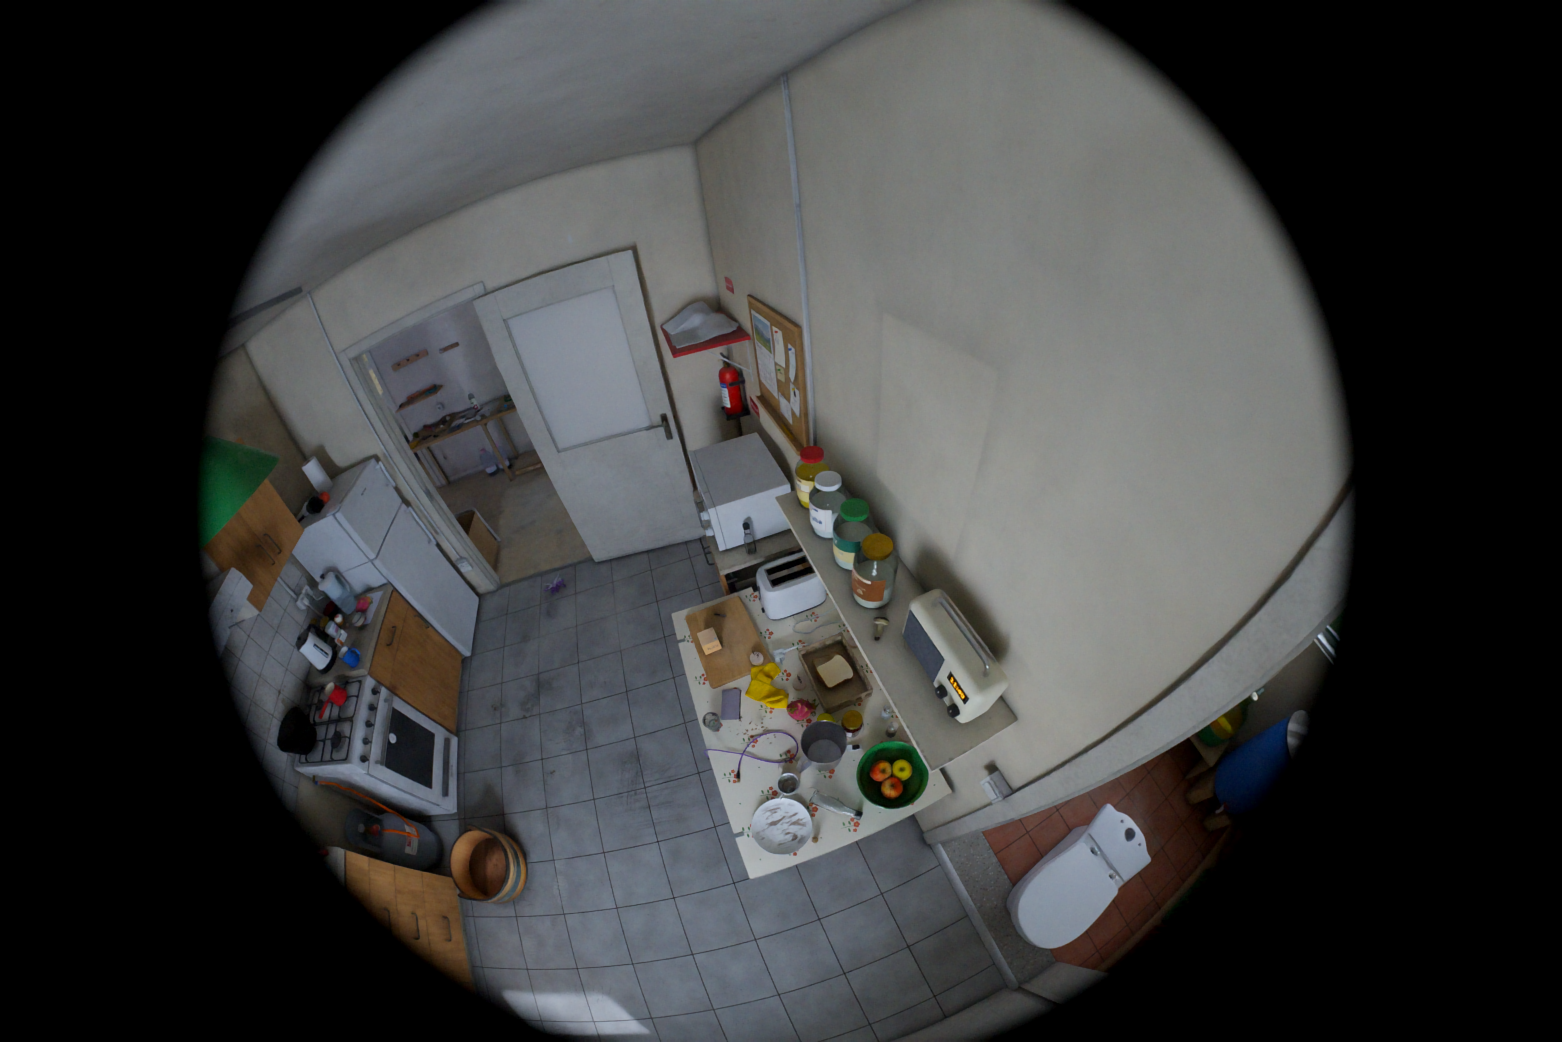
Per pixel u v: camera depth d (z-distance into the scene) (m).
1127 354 0.348
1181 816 1.160
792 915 1.300
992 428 0.618
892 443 0.956
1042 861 1.254
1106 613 0.470
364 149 0.349
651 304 2.143
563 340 2.007
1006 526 0.652
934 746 0.717
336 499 1.563
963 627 0.711
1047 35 0.215
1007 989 0.815
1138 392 0.351
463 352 3.485
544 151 1.014
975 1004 0.811
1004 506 0.644
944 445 0.762
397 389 3.347
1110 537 0.443
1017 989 0.813
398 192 0.703
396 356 3.154
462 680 2.290
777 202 1.072
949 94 0.390
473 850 1.400
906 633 0.862
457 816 1.579
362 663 1.395
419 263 1.481
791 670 1.511
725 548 1.854
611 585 2.872
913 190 0.564
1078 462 0.469
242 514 0.943
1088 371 0.409
